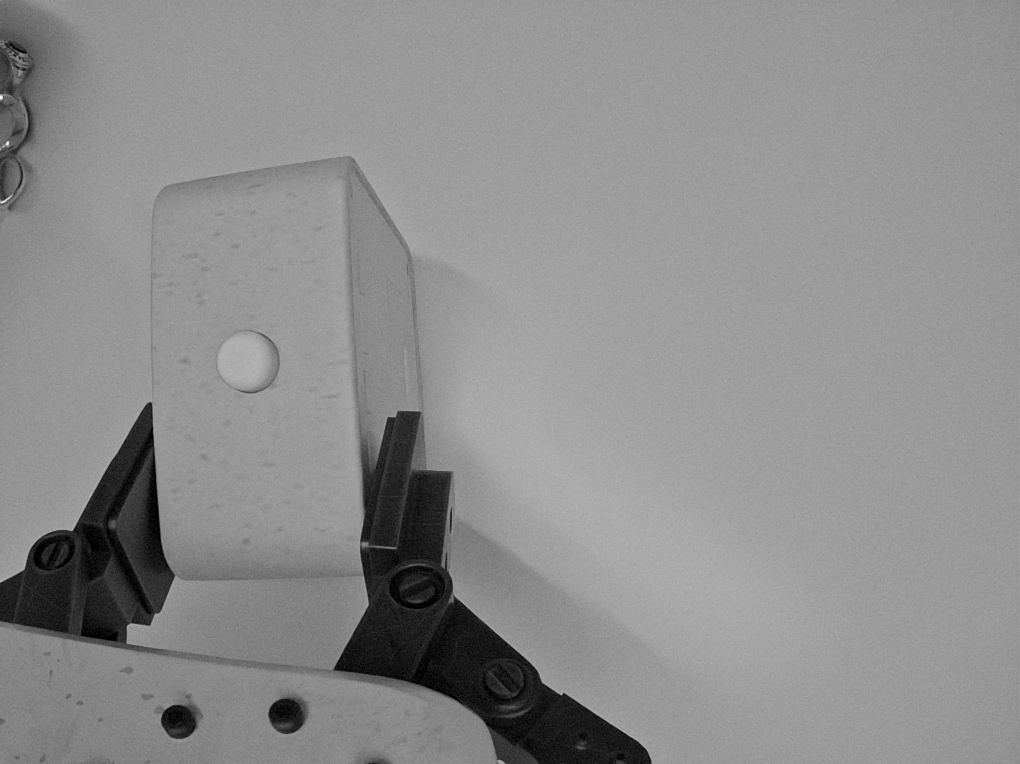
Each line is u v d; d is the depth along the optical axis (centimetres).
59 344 24.6
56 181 25.2
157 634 23.5
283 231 15.0
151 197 24.9
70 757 7.9
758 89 24.1
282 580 23.5
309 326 14.8
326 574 14.9
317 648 23.2
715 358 23.4
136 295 24.6
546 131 24.3
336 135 24.7
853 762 22.0
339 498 14.5
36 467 24.3
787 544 22.8
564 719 11.2
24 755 7.8
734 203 23.8
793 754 22.1
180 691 8.9
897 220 23.4
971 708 21.8
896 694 22.1
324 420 14.6
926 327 23.1
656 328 23.6
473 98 24.5
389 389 18.7
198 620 23.5
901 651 22.2
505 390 23.6
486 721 11.2
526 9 24.7
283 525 14.5
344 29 25.0
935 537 22.5
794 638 22.5
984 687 21.9
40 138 25.4
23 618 11.2
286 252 14.9
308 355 14.7
